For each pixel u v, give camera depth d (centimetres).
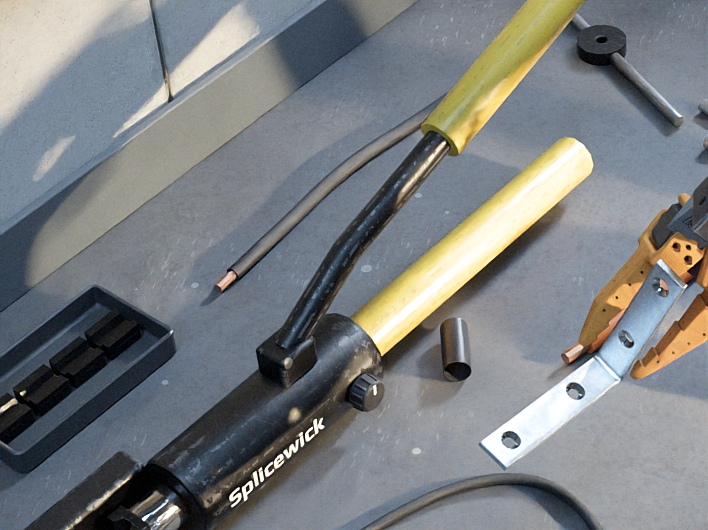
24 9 128.1
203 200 142.8
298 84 151.1
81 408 126.0
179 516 116.8
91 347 132.0
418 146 123.5
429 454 122.7
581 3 128.0
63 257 138.7
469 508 119.1
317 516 119.8
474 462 121.8
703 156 141.2
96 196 138.8
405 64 152.6
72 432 126.2
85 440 126.3
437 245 130.5
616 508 117.9
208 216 141.5
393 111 148.4
